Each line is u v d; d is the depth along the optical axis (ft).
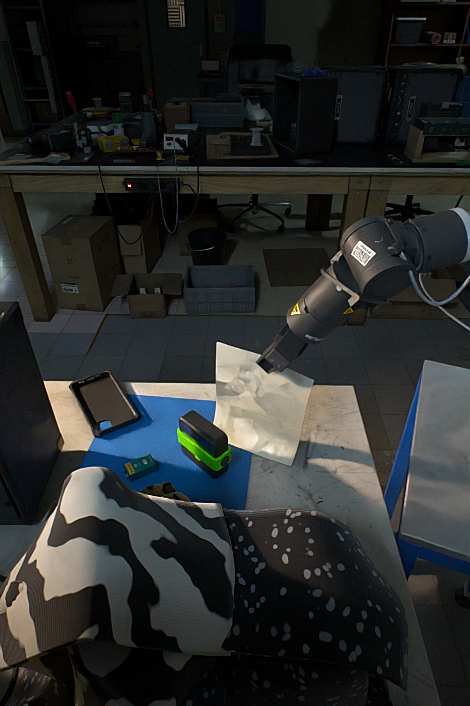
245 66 11.171
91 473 1.233
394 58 14.822
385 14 13.811
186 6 21.533
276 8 14.193
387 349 7.758
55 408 2.769
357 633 1.129
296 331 1.809
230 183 6.927
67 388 2.919
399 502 5.302
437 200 14.129
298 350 1.775
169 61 22.848
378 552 2.021
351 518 2.159
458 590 4.316
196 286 9.359
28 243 7.574
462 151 7.440
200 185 6.955
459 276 8.239
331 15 14.265
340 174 6.715
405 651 1.177
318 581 1.214
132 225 9.608
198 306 8.586
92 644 1.100
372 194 6.943
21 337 1.992
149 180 6.807
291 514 1.366
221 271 9.177
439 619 4.269
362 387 6.958
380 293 1.583
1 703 1.515
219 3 21.356
